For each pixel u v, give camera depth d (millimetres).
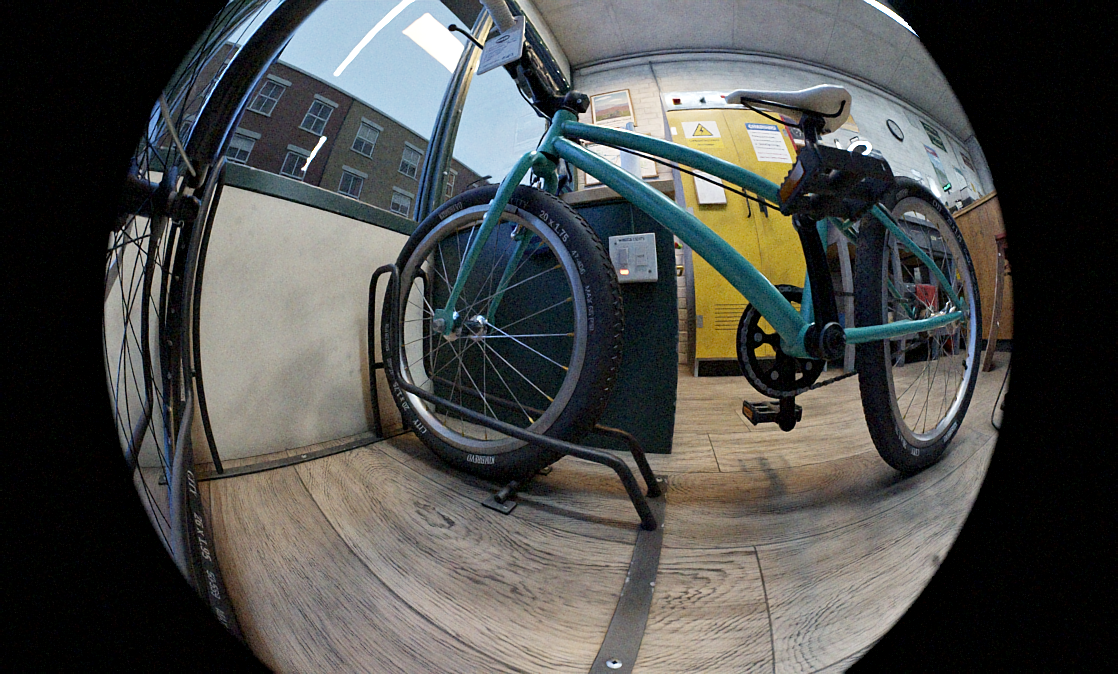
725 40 1244
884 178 64
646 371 476
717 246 266
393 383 458
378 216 525
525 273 587
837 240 794
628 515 279
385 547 176
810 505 182
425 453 437
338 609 66
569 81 1934
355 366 479
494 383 611
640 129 1791
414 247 468
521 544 228
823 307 171
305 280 367
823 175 114
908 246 114
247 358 241
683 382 1096
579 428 315
